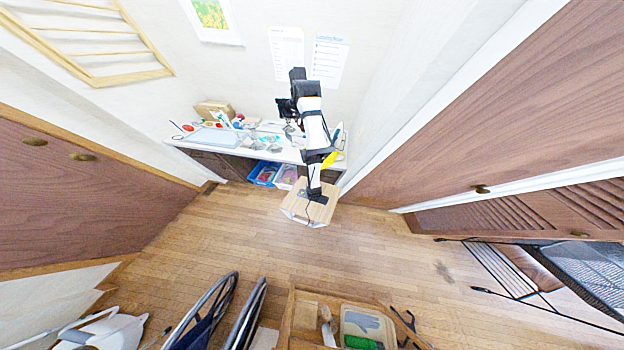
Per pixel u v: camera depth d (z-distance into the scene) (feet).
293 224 4.340
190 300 2.967
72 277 2.527
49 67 1.593
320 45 2.206
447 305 3.201
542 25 0.709
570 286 2.448
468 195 2.618
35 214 2.023
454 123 1.308
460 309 3.166
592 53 0.768
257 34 2.211
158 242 3.718
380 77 2.031
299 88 0.984
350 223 4.497
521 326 3.034
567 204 1.852
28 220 1.983
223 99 3.555
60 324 2.358
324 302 2.721
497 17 0.707
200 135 3.072
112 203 2.788
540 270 3.217
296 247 3.867
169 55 2.636
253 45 2.358
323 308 2.594
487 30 0.751
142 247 3.544
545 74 0.881
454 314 3.099
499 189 2.223
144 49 2.294
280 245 3.876
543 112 1.090
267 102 3.411
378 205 4.453
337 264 3.640
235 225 4.191
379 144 1.752
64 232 2.313
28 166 1.885
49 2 1.505
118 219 2.942
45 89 1.847
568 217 1.834
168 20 2.235
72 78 1.747
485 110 1.150
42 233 2.118
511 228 2.326
